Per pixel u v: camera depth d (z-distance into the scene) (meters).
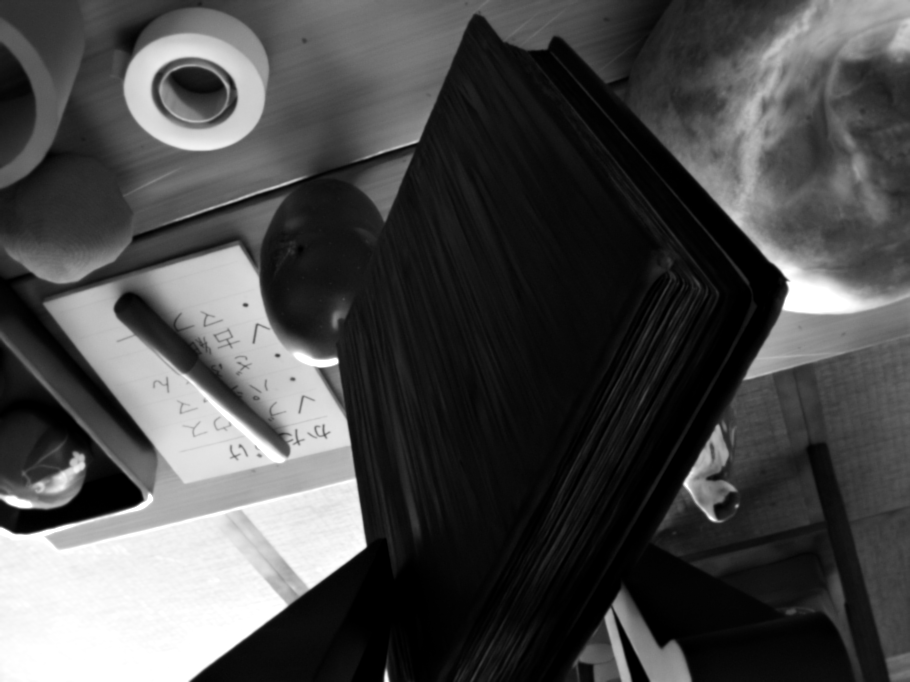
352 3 0.463
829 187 0.490
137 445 0.634
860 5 0.418
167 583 2.017
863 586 1.610
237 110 0.474
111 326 0.579
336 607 0.187
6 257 0.551
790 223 0.489
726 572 1.761
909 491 1.888
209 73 0.484
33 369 0.562
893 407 1.736
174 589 2.031
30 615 2.090
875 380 1.691
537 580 0.185
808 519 1.932
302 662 0.169
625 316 0.163
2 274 0.559
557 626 0.191
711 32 0.425
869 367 1.671
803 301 0.539
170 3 0.459
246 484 0.677
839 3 0.415
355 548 1.950
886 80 0.477
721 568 1.753
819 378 1.685
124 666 2.223
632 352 0.169
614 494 0.181
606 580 0.186
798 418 1.745
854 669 2.313
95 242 0.499
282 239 0.474
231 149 0.512
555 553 0.183
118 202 0.509
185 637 2.146
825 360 1.658
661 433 0.176
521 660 0.193
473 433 0.201
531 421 0.180
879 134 0.493
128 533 0.710
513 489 0.179
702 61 0.432
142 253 0.552
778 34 0.421
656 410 0.174
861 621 1.577
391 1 0.463
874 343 0.608
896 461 1.829
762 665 0.141
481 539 0.185
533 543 0.182
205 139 0.484
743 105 0.440
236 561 1.972
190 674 2.246
